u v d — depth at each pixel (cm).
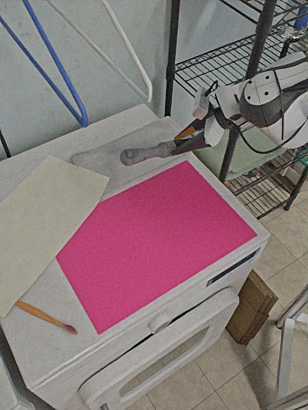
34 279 78.2
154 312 77.3
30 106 107.4
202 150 142.6
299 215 192.2
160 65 124.7
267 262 175.9
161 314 79.4
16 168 96.6
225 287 99.1
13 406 65.4
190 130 90.2
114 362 86.3
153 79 127.4
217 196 92.0
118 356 86.7
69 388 82.3
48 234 84.7
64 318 73.7
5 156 114.9
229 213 89.0
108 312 74.3
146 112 110.4
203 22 122.0
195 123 88.8
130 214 88.4
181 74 133.5
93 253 82.1
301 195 200.0
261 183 186.5
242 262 87.7
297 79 60.1
